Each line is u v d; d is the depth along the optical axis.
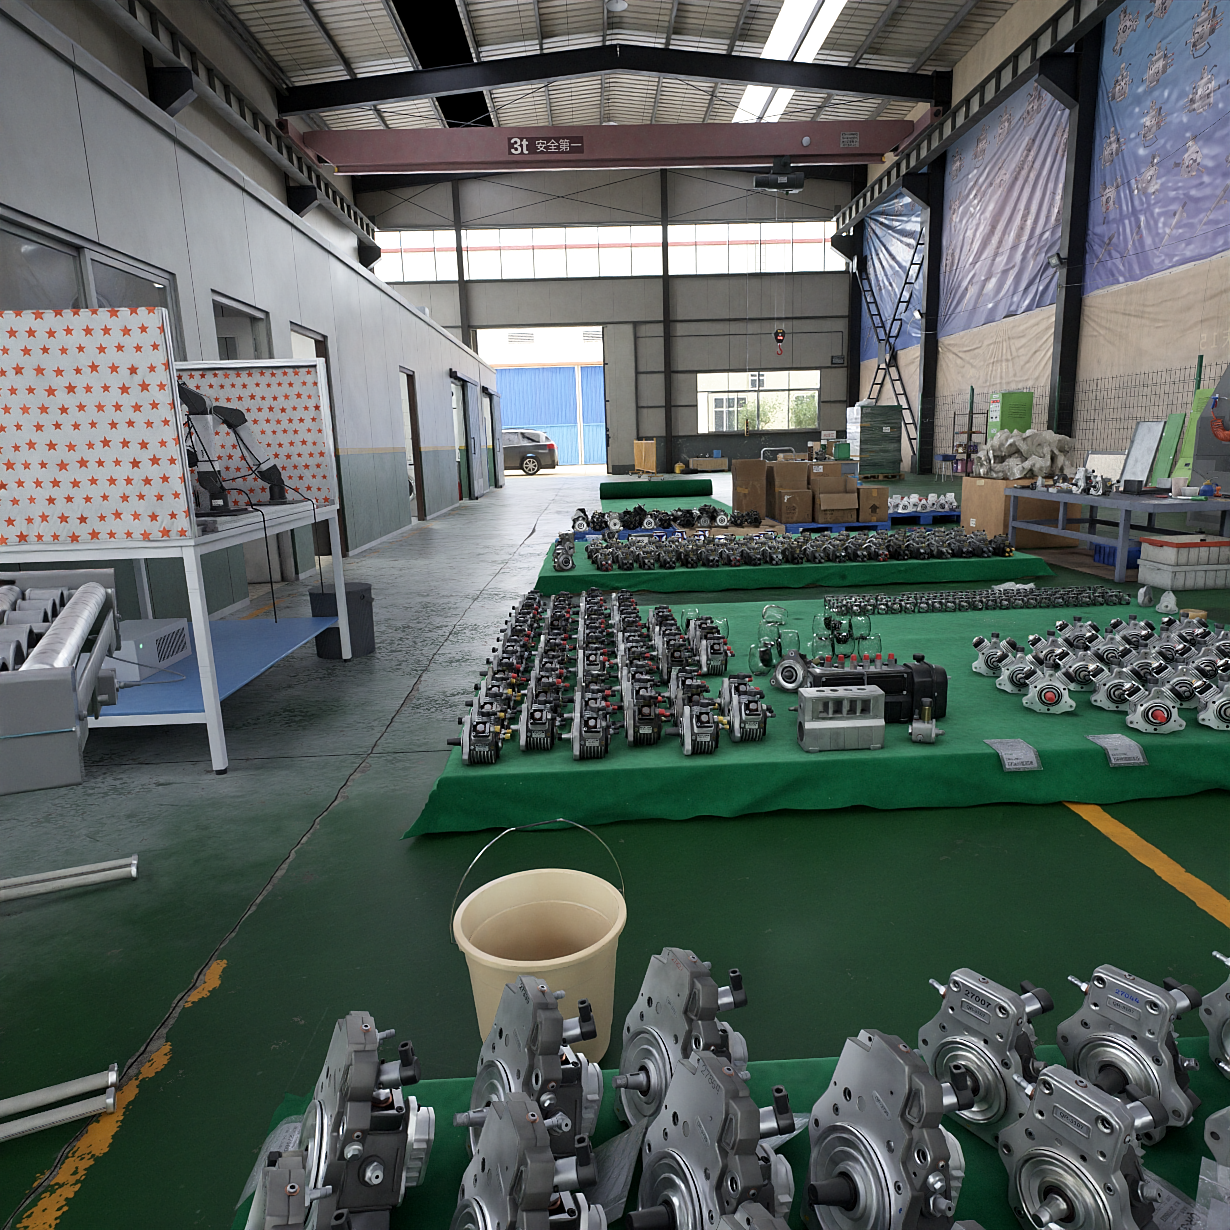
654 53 18.494
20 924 1.859
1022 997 1.037
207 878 2.036
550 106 21.717
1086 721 2.506
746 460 8.950
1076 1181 0.860
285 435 3.891
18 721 1.131
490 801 2.230
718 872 1.988
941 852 2.050
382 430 9.576
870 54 18.376
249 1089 1.356
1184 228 11.587
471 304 25.141
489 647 4.283
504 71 18.450
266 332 6.291
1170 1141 1.025
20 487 2.469
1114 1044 1.037
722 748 2.381
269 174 17.685
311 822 2.325
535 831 2.229
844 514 8.534
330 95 18.410
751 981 1.586
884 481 18.089
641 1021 1.078
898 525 9.359
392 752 2.843
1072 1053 1.084
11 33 3.530
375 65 18.247
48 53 3.773
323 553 8.240
